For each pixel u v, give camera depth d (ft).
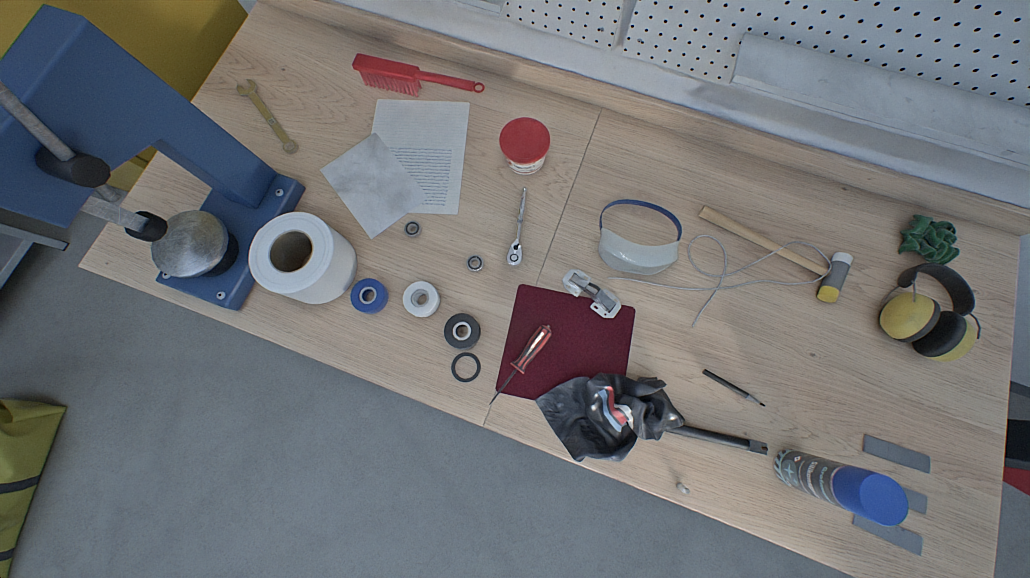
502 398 2.451
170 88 1.906
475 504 4.977
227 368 5.417
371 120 2.942
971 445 2.361
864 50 1.923
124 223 1.984
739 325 2.545
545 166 2.833
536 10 2.358
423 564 4.822
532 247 2.687
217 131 2.191
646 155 2.848
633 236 2.699
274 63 3.076
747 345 2.514
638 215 2.736
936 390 2.438
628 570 4.784
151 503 5.024
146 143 1.888
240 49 3.111
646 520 4.913
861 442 2.369
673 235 2.698
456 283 2.631
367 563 4.831
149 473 5.108
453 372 2.482
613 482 5.023
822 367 2.476
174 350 5.484
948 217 2.711
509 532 4.897
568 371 2.478
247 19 3.181
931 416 2.402
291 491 5.035
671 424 2.266
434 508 4.971
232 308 2.532
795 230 2.699
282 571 4.823
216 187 2.452
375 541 4.888
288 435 5.198
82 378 5.408
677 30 2.158
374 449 5.146
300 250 2.589
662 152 2.853
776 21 1.937
